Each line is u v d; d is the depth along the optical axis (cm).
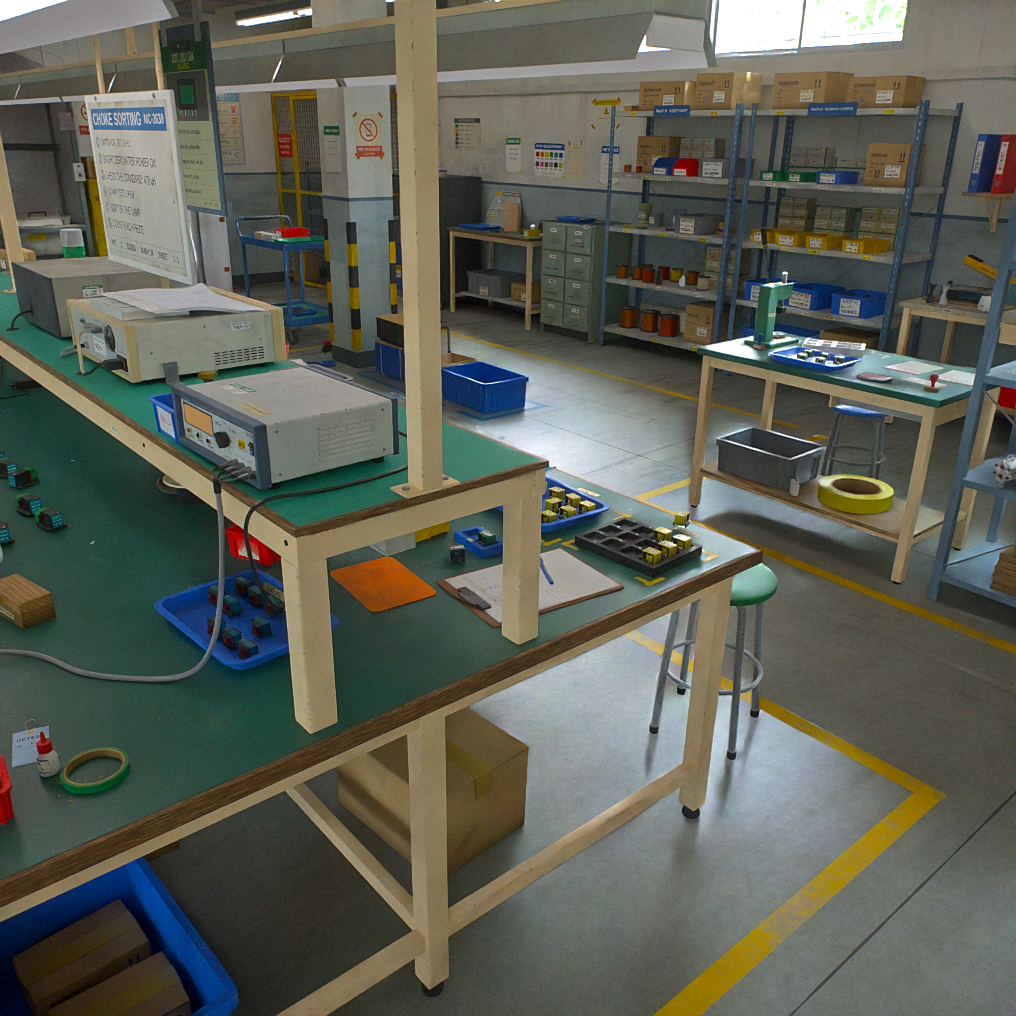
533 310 814.0
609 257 755.4
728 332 660.2
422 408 134.4
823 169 610.6
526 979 187.5
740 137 618.5
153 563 194.8
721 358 393.3
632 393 619.8
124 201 128.1
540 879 212.8
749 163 614.5
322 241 737.8
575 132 789.2
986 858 221.3
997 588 327.5
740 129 666.1
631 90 732.9
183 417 155.0
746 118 660.3
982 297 505.8
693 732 223.1
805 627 325.1
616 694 284.1
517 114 838.1
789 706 279.5
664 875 214.6
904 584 358.0
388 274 665.6
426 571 193.3
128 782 129.3
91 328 200.8
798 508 388.5
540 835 226.2
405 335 132.7
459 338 778.8
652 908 205.3
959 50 542.0
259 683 153.1
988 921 203.4
